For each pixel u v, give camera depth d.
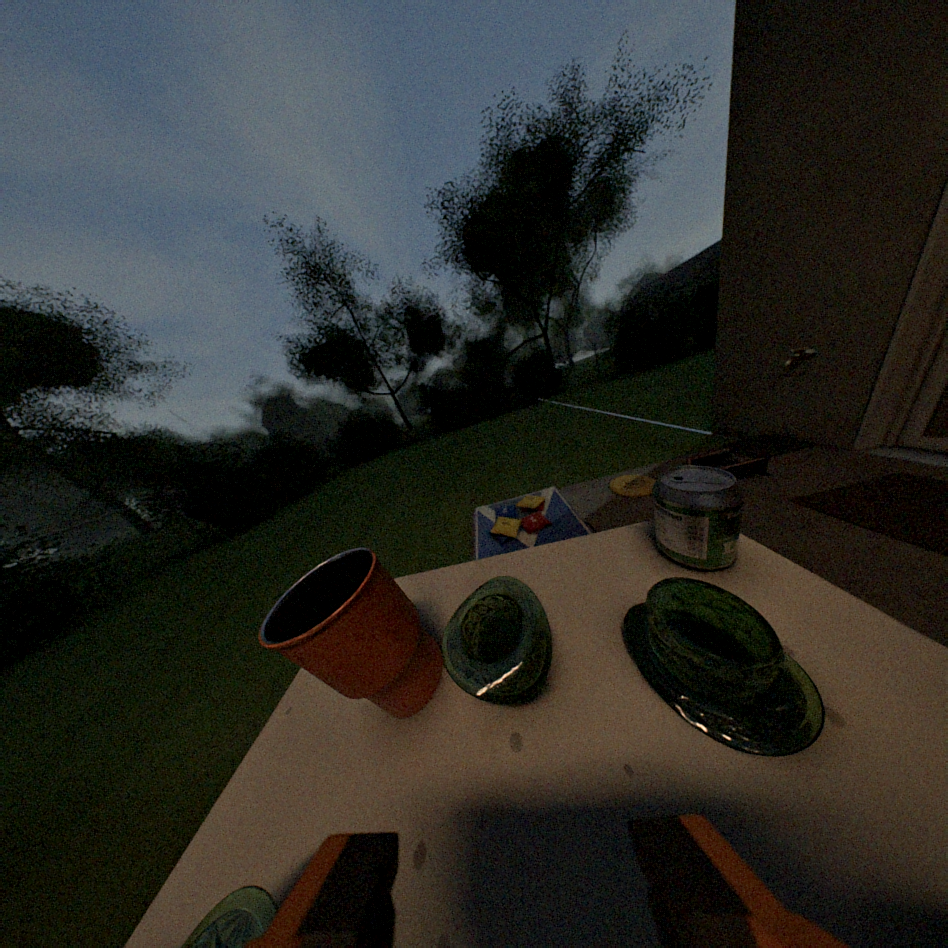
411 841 0.143
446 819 0.146
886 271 0.871
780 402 1.328
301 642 0.137
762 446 1.352
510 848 0.130
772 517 0.938
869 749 0.123
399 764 0.176
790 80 0.922
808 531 0.842
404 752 0.182
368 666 0.161
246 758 0.213
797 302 1.122
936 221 0.748
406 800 0.159
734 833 0.115
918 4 0.674
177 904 0.150
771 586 0.203
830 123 0.873
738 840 0.113
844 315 1.001
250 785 0.194
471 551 1.362
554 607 0.249
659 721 0.155
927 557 0.667
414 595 0.332
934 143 0.719
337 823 0.160
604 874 0.116
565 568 0.291
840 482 0.984
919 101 0.718
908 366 0.930
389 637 0.173
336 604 0.213
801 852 0.106
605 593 0.245
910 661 0.144
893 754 0.120
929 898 0.092
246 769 0.206
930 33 0.673
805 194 0.986
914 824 0.104
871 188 0.842
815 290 1.054
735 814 0.119
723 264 1.353
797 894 0.099
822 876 0.101
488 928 0.113
